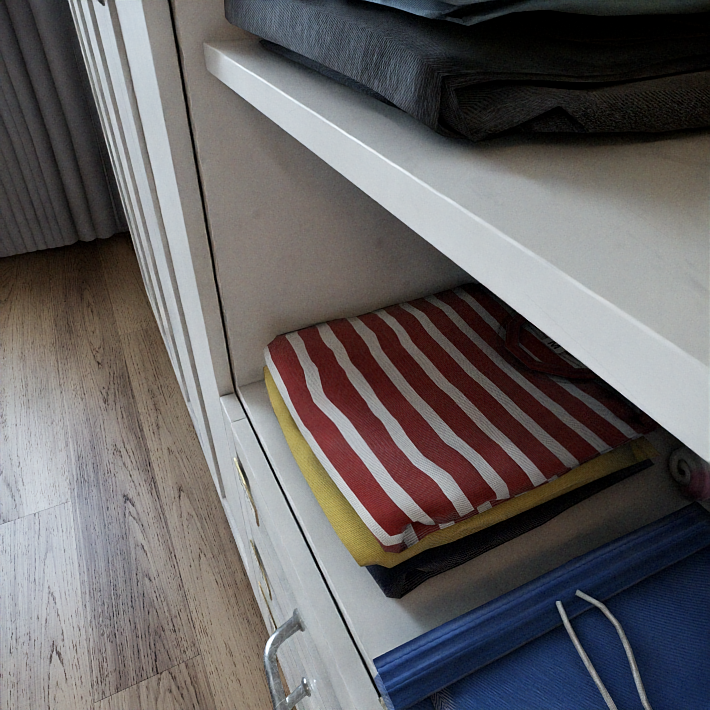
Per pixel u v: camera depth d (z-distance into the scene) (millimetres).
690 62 251
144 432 1378
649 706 298
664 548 379
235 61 306
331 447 411
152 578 1072
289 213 467
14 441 1343
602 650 326
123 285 1931
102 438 1359
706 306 113
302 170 448
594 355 121
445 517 360
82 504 1203
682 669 319
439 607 382
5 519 1167
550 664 318
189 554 1115
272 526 463
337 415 441
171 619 1009
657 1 185
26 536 1136
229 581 1071
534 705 301
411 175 170
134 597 1040
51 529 1151
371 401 456
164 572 1082
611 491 465
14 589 1045
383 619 374
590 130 184
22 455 1308
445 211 158
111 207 2022
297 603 515
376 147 190
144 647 968
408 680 306
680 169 181
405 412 448
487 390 471
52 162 1816
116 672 934
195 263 466
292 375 468
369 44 199
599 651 325
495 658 316
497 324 552
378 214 511
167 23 352
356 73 209
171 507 1204
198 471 1285
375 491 370
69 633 983
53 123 1742
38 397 1469
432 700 303
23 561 1091
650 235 140
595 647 327
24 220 1869
